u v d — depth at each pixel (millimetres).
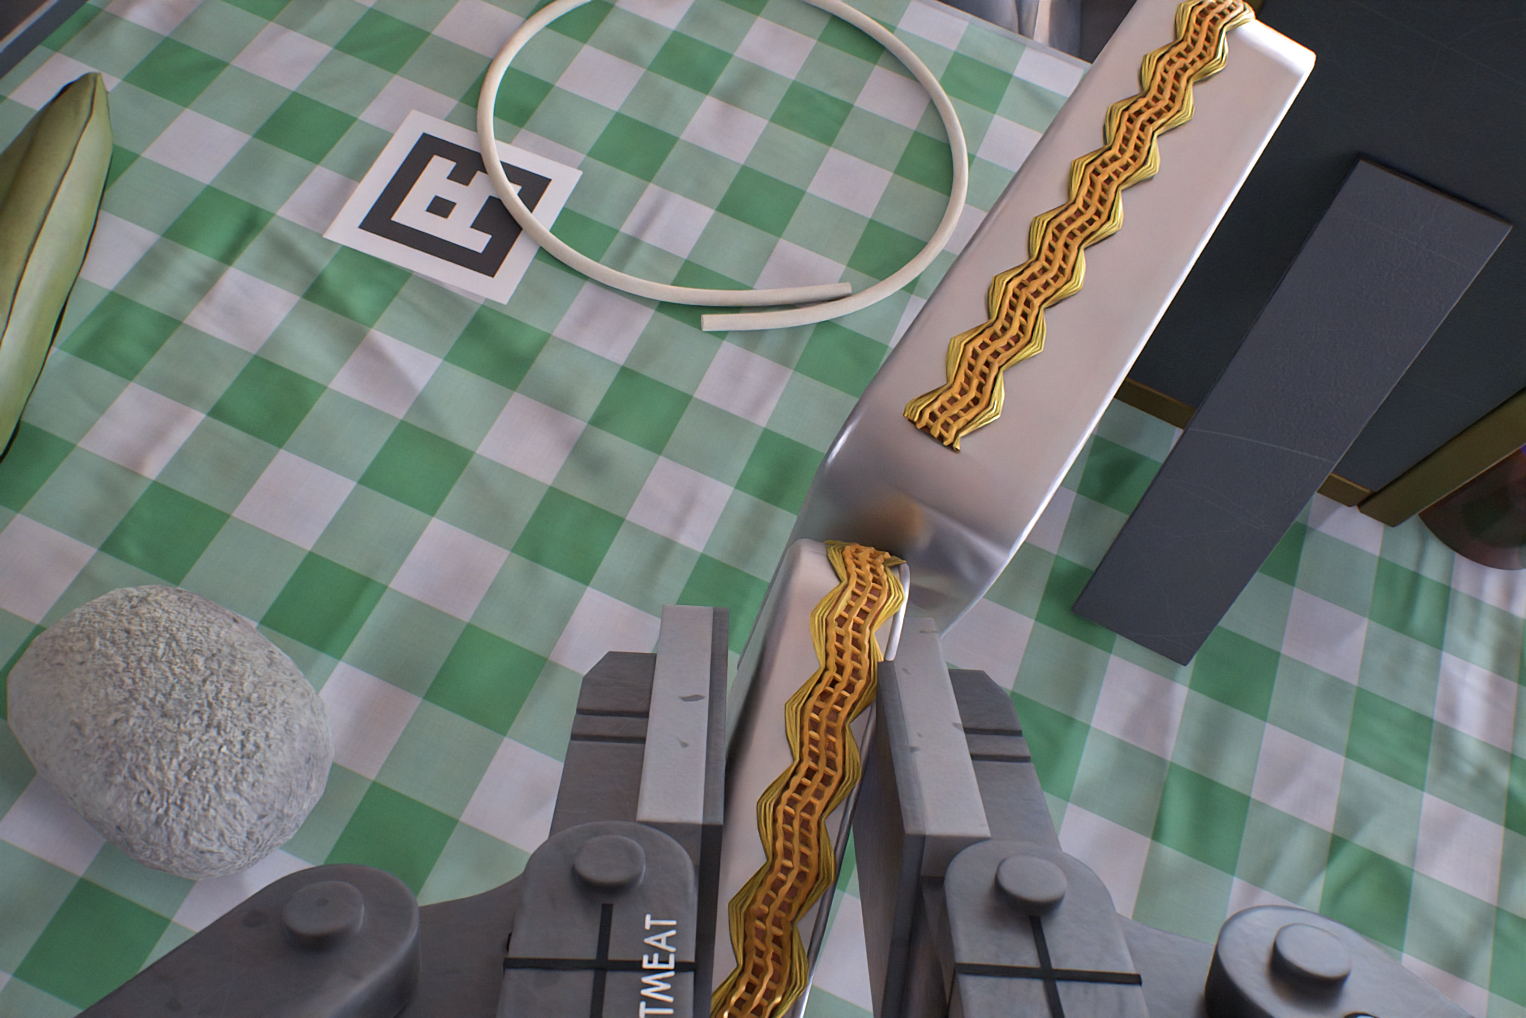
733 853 117
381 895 90
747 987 113
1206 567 394
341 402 416
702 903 103
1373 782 407
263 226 445
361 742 363
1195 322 409
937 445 135
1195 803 394
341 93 480
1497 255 333
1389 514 449
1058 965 88
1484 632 441
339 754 361
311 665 372
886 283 468
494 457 414
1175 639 411
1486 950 385
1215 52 154
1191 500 384
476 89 491
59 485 387
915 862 102
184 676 327
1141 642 415
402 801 357
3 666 358
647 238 469
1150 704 408
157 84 468
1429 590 446
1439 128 308
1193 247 146
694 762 107
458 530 400
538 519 406
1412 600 443
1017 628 414
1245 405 364
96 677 323
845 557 131
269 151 461
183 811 316
